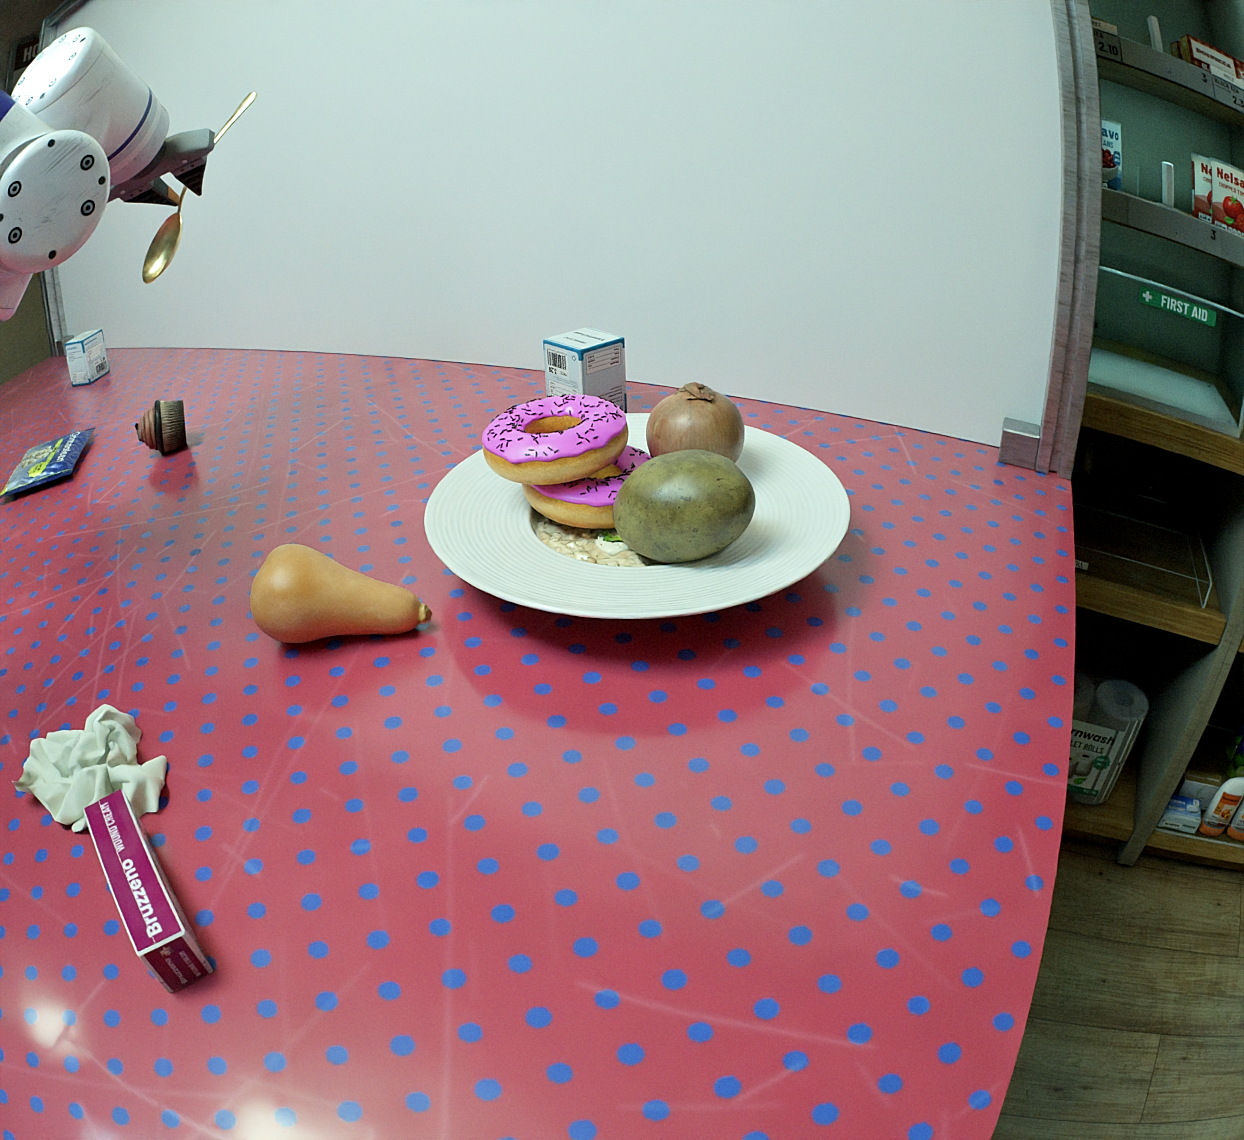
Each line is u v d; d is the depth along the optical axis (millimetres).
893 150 682
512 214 901
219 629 573
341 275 1054
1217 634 926
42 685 516
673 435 617
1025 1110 843
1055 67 548
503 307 973
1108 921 1099
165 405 845
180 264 1188
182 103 1008
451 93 842
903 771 438
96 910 353
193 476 808
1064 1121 803
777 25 656
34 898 351
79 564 667
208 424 937
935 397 797
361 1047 307
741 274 825
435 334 1037
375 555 651
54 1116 230
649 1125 277
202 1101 268
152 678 525
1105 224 1067
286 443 859
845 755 452
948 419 802
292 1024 313
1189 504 1217
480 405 910
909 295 755
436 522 596
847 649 531
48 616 595
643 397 908
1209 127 841
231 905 369
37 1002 290
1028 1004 302
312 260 1062
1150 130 921
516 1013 327
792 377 860
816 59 661
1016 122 604
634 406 886
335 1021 317
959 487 716
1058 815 396
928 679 501
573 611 494
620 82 760
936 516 672
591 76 768
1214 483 1083
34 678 523
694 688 507
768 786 437
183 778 445
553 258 910
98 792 401
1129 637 1404
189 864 390
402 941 359
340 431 875
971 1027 298
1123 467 1263
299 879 387
